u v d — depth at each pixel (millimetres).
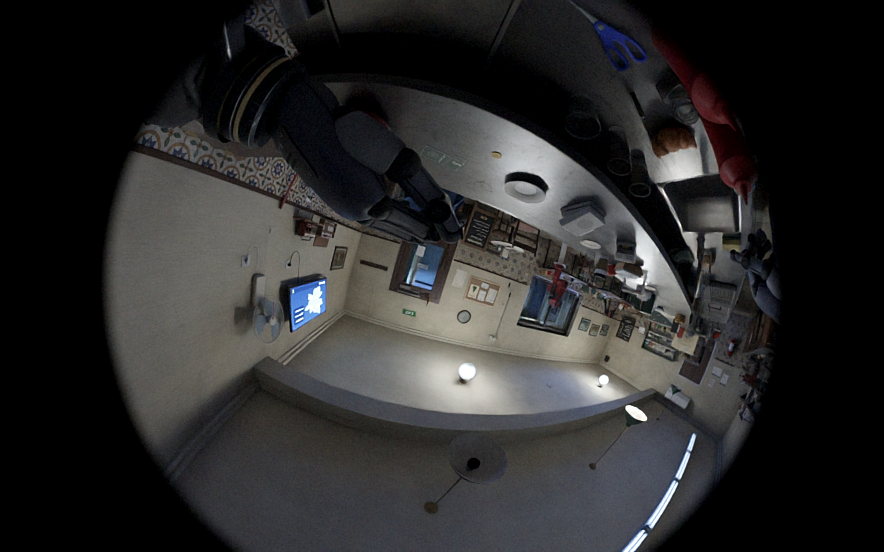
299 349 1854
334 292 2899
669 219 337
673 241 408
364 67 248
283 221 1184
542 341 4368
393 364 2502
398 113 281
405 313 3790
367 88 205
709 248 207
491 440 715
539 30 89
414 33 146
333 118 59
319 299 2075
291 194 1155
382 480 818
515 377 3077
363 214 100
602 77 121
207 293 537
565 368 3994
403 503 670
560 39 90
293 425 929
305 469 634
